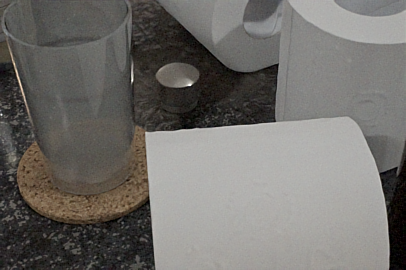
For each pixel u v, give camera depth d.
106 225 0.443
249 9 0.578
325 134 0.339
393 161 0.470
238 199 0.313
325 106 0.445
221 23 0.515
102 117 0.524
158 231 0.307
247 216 0.310
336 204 0.313
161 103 0.530
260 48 0.550
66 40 0.604
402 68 0.416
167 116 0.523
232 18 0.517
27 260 0.422
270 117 0.520
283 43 0.464
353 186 0.317
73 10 0.641
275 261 0.310
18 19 0.546
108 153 0.485
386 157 0.464
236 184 0.316
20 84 0.557
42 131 0.513
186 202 0.311
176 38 0.603
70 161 0.479
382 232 0.313
